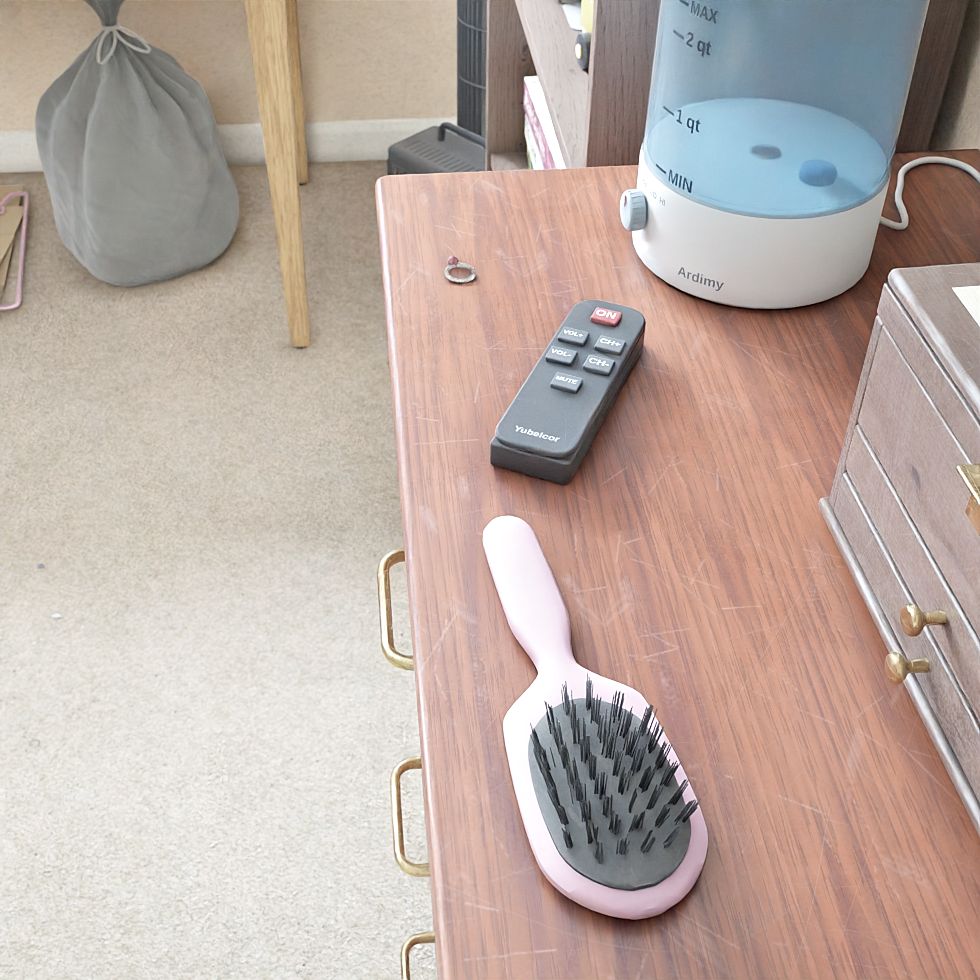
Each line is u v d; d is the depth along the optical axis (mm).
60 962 1441
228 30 2599
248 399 2183
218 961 1443
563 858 546
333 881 1516
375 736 1670
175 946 1456
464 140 2273
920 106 1105
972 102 1099
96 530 1945
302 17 2596
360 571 1888
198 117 2318
